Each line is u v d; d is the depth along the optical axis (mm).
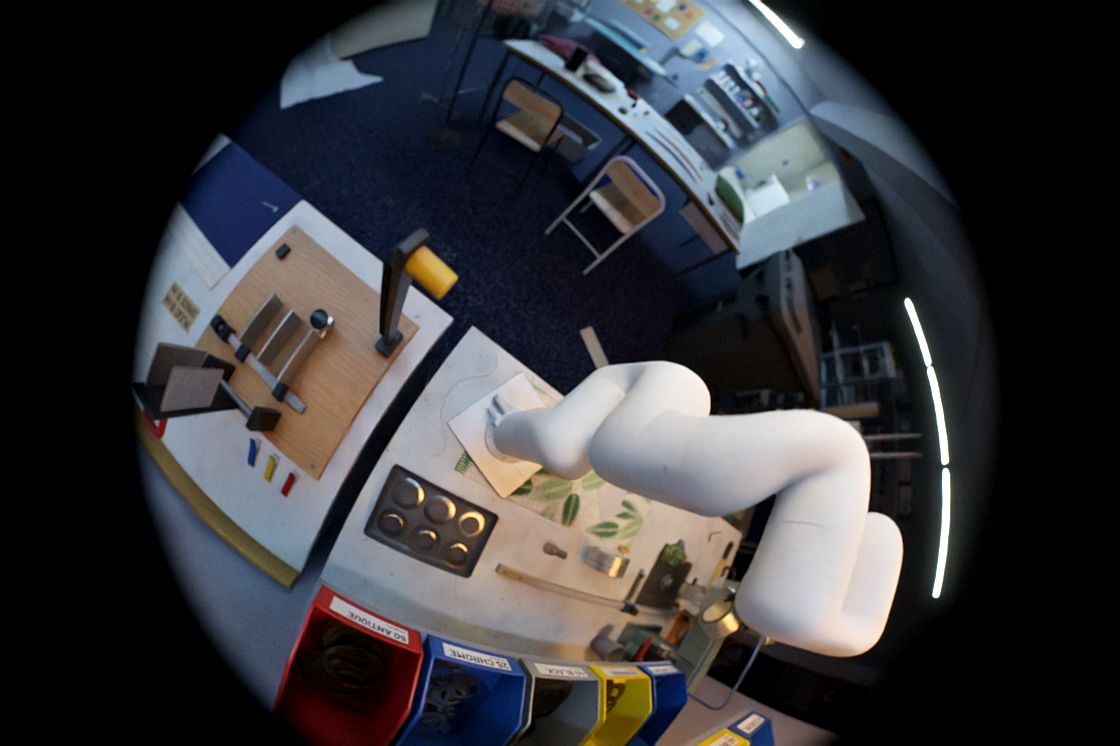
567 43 992
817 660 1208
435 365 1337
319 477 370
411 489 499
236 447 288
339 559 397
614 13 1319
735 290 1706
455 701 195
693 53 1520
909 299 1871
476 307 1472
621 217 1489
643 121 1335
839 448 138
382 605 421
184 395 129
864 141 612
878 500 1998
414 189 1309
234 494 271
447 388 564
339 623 167
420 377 801
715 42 1264
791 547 134
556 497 659
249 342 294
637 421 254
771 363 1495
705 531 944
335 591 186
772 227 2815
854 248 2405
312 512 361
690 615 795
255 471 307
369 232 1174
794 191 3760
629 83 2162
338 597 180
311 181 950
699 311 2063
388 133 1194
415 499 500
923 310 1407
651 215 1253
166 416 101
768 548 152
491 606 541
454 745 169
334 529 598
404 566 466
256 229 305
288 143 799
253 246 307
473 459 561
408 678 165
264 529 296
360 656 161
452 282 178
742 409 2265
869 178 1490
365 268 454
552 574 628
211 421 257
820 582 106
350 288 423
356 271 443
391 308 248
